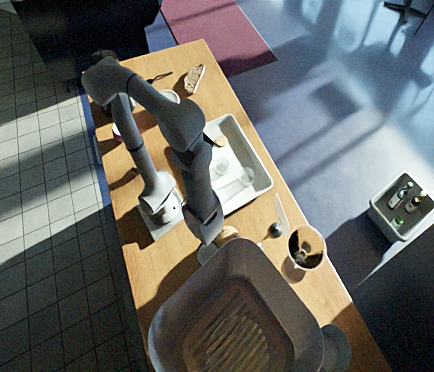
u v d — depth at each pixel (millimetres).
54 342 1517
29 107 2310
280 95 2631
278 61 2882
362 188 2184
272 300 694
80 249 1773
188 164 561
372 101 2696
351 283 1809
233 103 1257
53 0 1943
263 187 1046
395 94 2776
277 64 2857
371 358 798
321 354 528
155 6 2312
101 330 1563
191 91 1247
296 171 2212
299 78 2776
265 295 718
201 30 3028
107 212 1912
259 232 960
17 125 2210
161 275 863
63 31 2098
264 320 717
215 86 1302
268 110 2521
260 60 2856
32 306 1593
